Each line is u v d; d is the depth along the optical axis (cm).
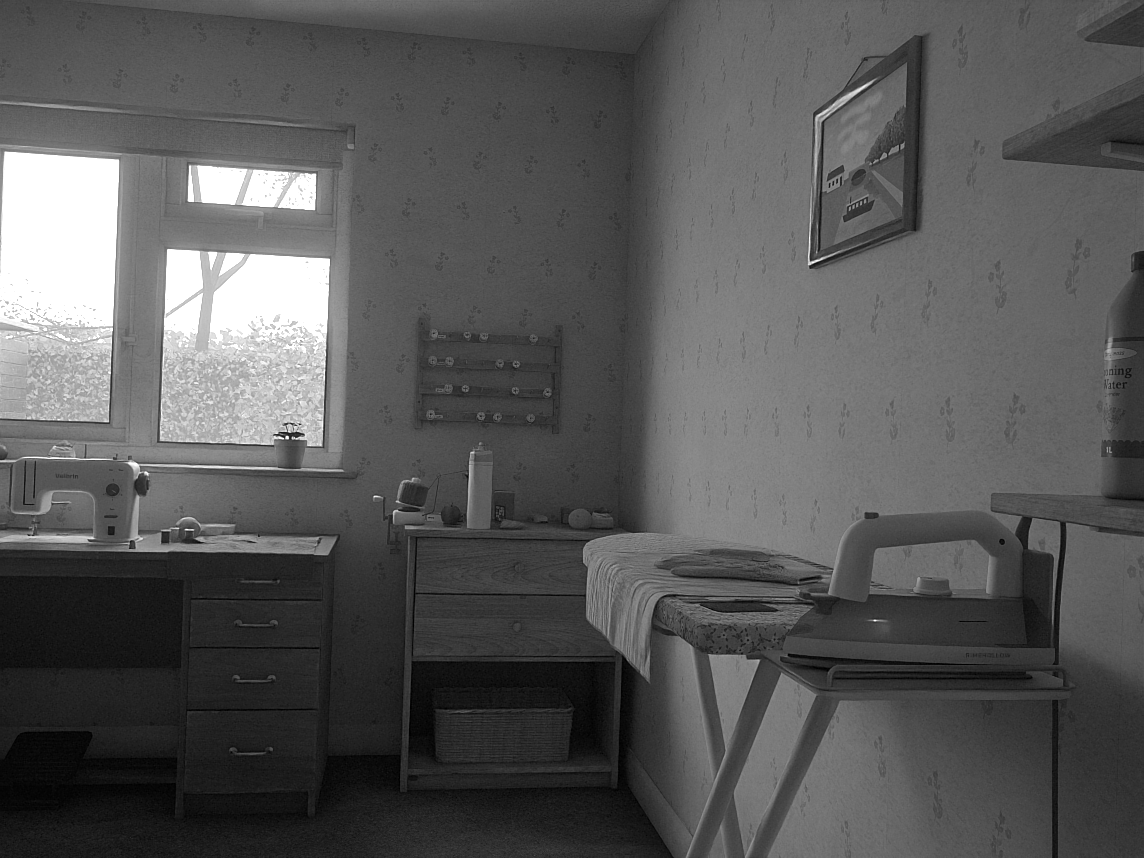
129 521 310.7
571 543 332.6
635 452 353.2
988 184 144.5
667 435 312.0
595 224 375.1
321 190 375.4
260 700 298.8
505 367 366.6
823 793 191.4
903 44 167.0
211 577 294.1
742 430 244.0
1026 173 135.7
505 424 370.0
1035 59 134.7
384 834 291.1
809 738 145.5
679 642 290.6
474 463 329.0
